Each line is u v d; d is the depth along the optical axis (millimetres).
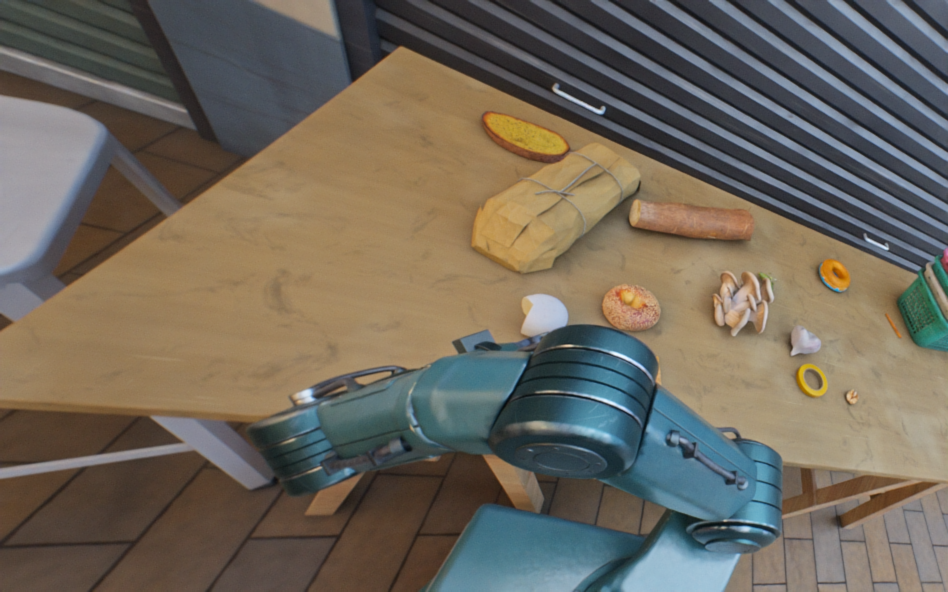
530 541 426
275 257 497
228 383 422
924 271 1145
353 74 1081
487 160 727
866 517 1382
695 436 342
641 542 475
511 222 610
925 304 1104
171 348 418
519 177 742
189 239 471
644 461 300
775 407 744
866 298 1133
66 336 395
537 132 804
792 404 769
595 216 720
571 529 449
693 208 846
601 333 285
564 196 672
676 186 968
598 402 257
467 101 782
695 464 337
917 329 1177
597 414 252
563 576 424
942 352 1181
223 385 420
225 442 760
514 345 459
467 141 729
